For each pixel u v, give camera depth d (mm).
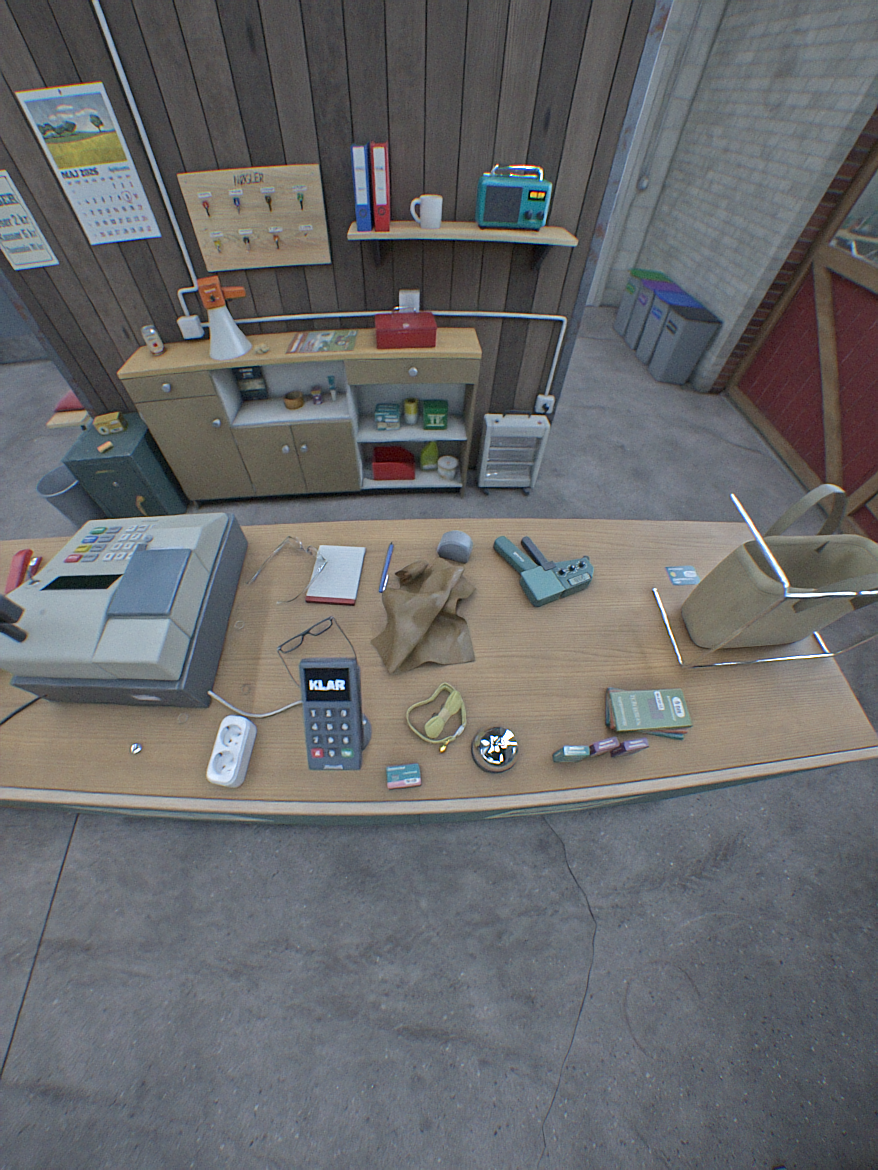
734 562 649
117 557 684
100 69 916
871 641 1824
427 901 1252
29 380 3228
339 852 1332
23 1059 944
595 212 1302
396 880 1287
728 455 2665
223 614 775
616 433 2730
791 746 671
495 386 1951
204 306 1525
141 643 570
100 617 582
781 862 1290
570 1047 1022
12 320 3122
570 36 924
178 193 1190
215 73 955
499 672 758
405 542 925
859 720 696
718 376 3028
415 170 1195
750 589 618
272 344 1590
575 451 2585
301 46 926
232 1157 867
